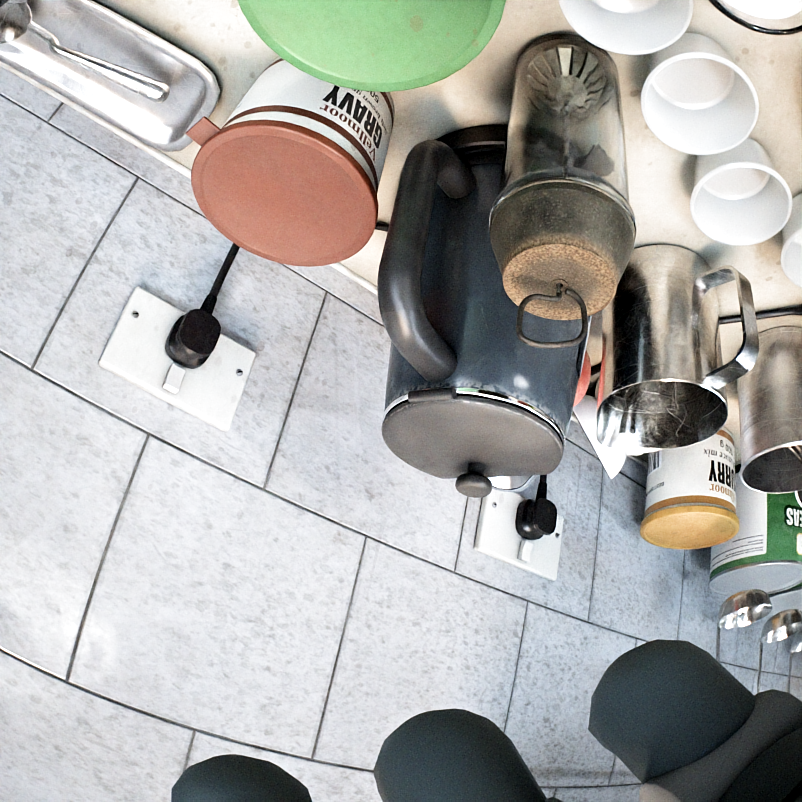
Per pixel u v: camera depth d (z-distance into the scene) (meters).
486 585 0.635
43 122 0.523
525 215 0.323
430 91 0.477
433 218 0.479
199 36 0.470
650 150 0.472
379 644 0.543
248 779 0.080
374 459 0.611
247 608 0.490
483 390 0.395
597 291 0.329
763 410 0.557
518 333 0.310
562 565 0.705
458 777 0.087
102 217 0.532
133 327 0.506
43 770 0.335
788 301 0.557
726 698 0.081
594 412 0.690
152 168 0.578
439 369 0.396
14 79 0.515
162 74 0.504
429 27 0.338
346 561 0.556
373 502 0.593
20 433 0.434
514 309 0.420
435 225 0.474
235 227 0.476
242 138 0.405
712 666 0.089
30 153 0.507
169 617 0.452
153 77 0.508
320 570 0.539
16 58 0.487
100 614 0.422
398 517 0.603
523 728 0.594
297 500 0.550
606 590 0.734
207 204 0.461
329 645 0.517
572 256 0.314
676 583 0.824
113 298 0.515
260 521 0.524
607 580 0.741
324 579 0.538
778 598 0.819
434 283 0.446
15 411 0.437
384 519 0.594
